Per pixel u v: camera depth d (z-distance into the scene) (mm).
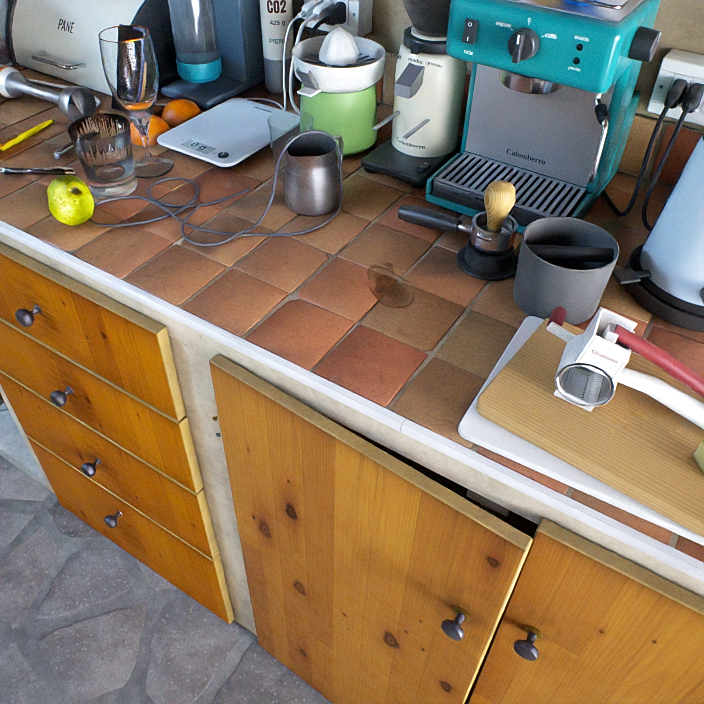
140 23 1231
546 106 936
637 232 992
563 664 786
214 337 820
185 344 879
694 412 658
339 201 1028
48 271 953
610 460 650
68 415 1236
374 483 753
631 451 659
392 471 717
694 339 822
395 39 1224
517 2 801
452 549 732
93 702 1356
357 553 880
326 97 1063
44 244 942
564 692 824
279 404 782
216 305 851
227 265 915
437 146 1089
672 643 651
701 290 803
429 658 932
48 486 1703
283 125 1184
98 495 1429
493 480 689
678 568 608
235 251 936
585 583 671
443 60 997
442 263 926
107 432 1173
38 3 1328
